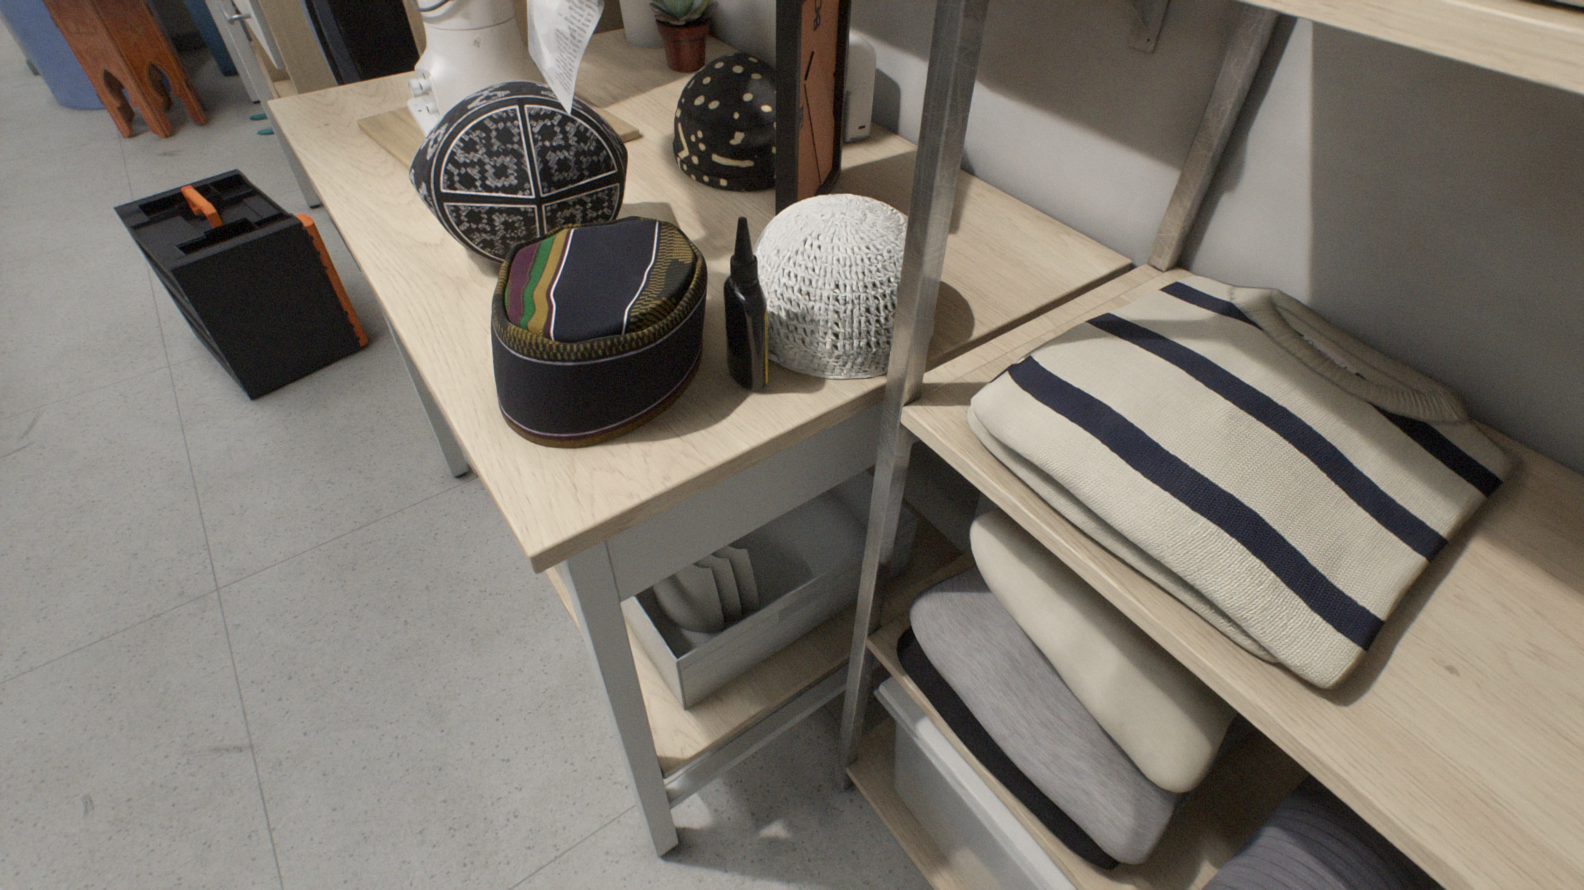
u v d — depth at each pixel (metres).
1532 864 0.406
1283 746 0.465
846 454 0.809
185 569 1.525
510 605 1.471
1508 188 0.579
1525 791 0.433
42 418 1.828
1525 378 0.616
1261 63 0.682
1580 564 0.544
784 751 1.276
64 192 2.613
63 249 2.358
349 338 1.976
